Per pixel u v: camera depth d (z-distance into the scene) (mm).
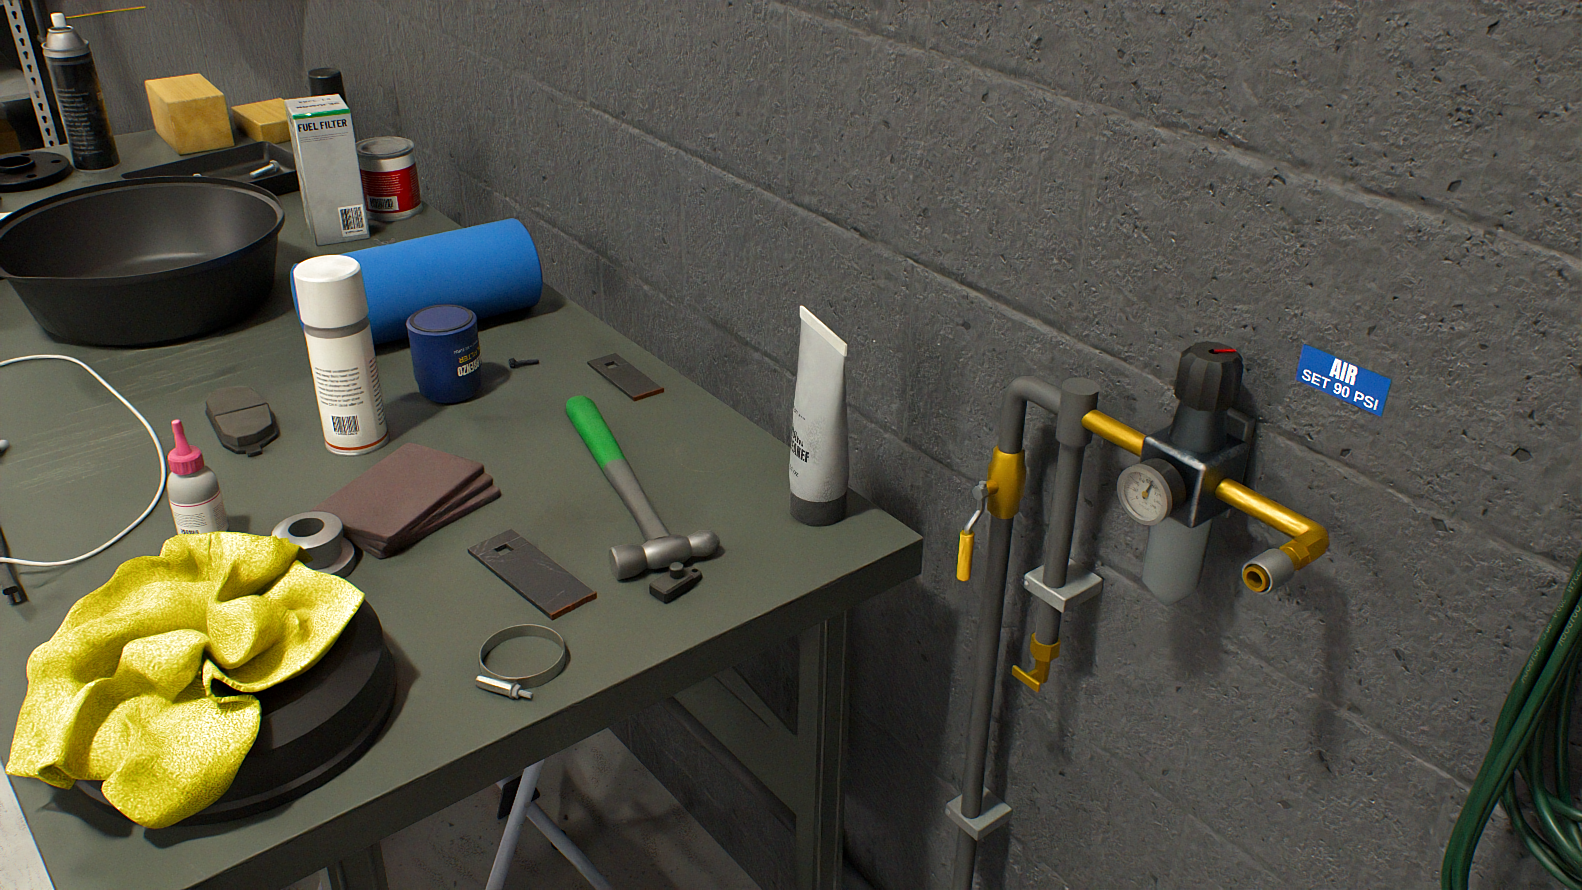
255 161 2229
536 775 1579
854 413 1493
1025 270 1219
